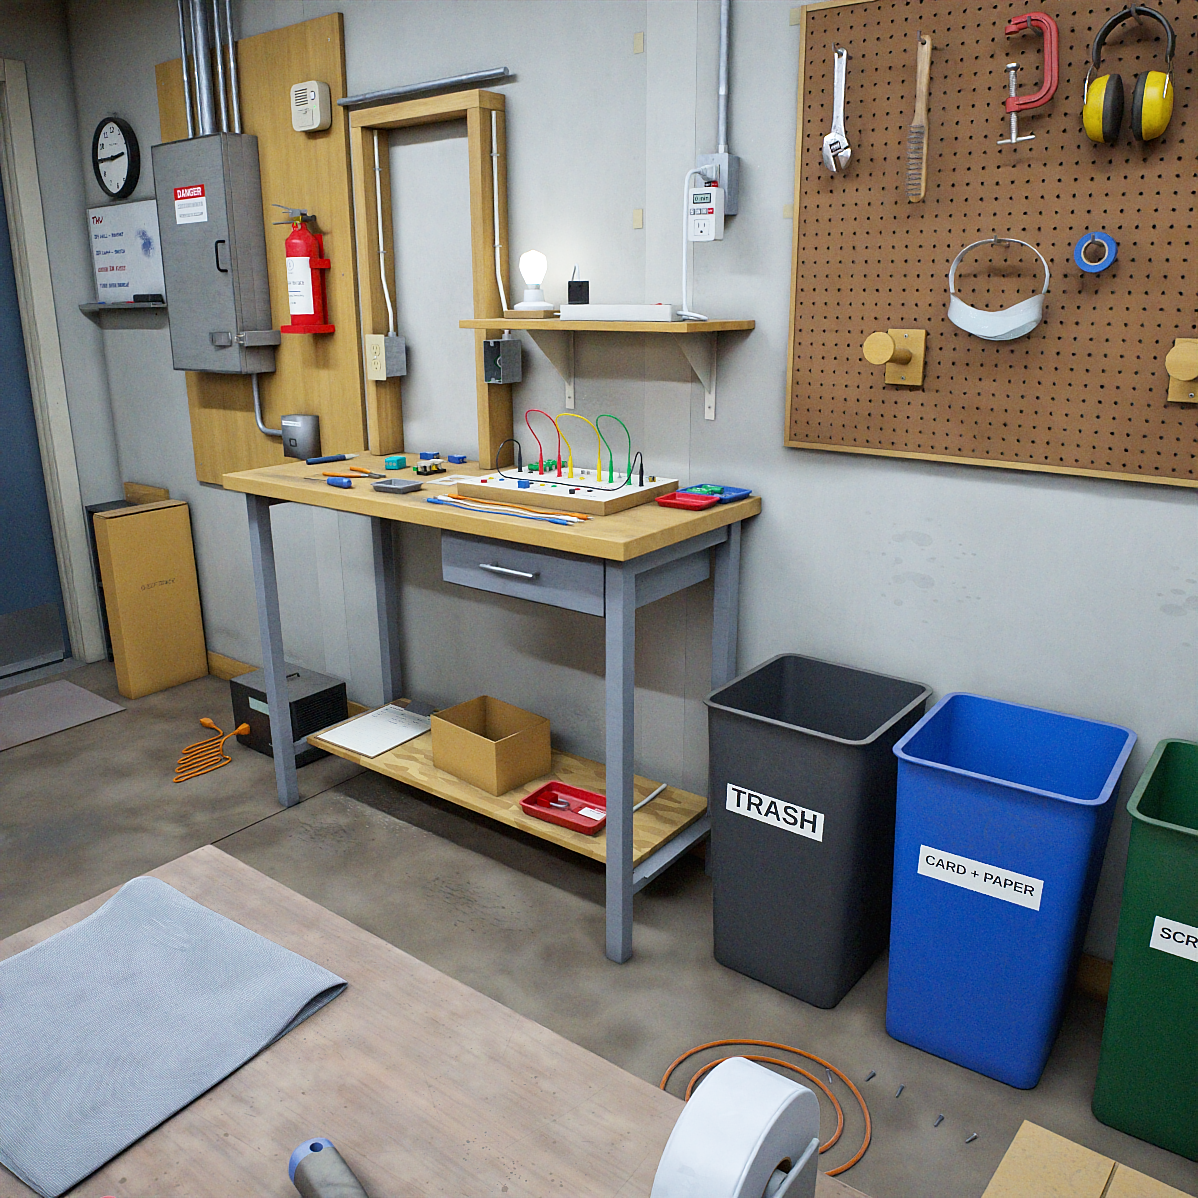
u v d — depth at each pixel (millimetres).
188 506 3482
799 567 2102
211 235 2827
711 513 1961
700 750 2373
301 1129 708
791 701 2142
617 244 2183
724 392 2111
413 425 2702
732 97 1944
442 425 2636
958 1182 1515
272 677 2573
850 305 1880
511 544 1957
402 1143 697
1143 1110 1562
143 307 3370
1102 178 1574
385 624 2861
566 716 2612
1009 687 1890
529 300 2223
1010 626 1862
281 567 3226
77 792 2758
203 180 2792
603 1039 1836
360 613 3032
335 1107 729
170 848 2478
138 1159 679
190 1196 650
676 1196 531
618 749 1909
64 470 3545
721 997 1945
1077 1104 1659
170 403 3402
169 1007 823
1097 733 1773
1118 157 1553
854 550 2018
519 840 2520
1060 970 1608
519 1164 680
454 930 2159
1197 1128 1514
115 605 3314
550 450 2434
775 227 1956
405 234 2556
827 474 2014
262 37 2683
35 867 2386
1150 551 1685
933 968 1731
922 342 1802
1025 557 1816
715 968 2031
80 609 3681
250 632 3427
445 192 2443
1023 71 1605
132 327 3441
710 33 1938
